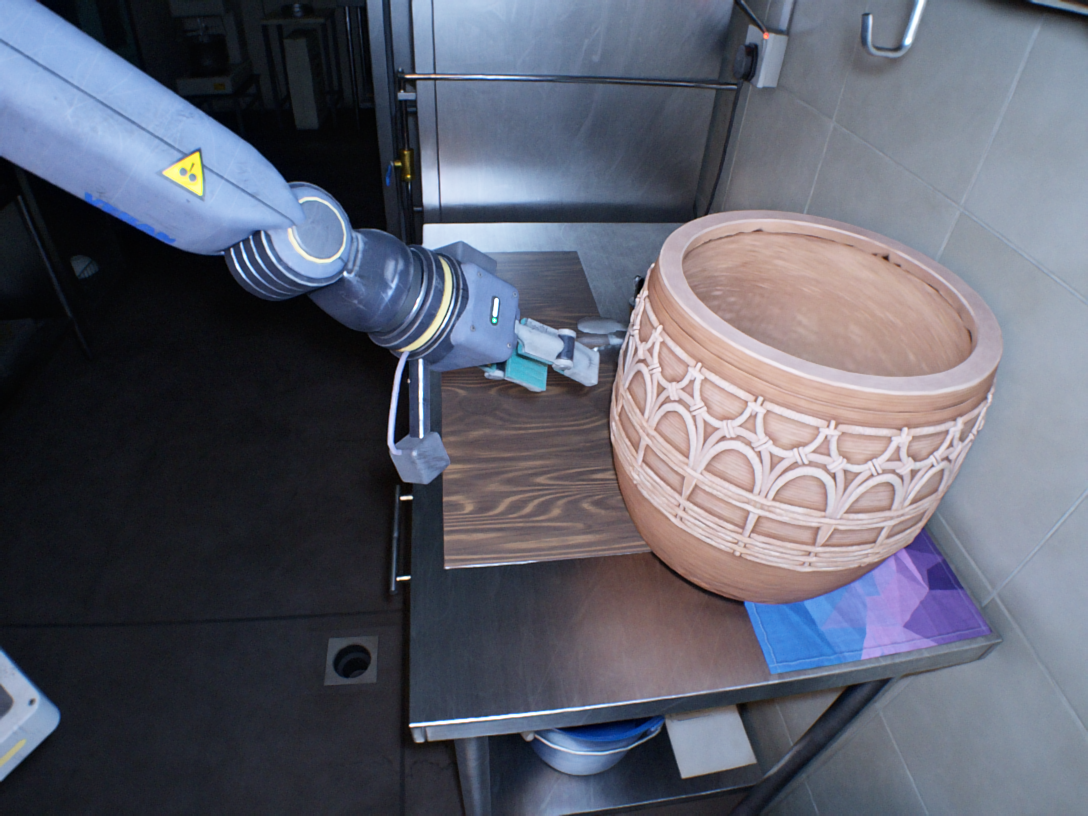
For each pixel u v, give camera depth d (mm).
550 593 619
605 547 665
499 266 1109
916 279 594
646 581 636
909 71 711
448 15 1026
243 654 1392
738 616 610
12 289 2010
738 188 1200
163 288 2552
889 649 584
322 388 2123
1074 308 524
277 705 1310
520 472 739
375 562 1613
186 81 3698
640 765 1087
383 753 1254
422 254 359
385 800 1184
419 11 1015
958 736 674
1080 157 503
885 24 743
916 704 750
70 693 1272
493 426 796
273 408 2032
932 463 462
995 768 616
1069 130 511
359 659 1466
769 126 1063
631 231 1251
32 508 1645
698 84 1144
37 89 197
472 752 651
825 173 909
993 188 606
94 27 2209
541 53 1088
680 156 1253
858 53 804
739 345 452
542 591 620
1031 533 581
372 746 1263
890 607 622
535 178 1244
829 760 948
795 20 948
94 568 1522
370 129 4214
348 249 310
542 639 580
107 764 1171
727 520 519
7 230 1873
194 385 2094
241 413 2004
